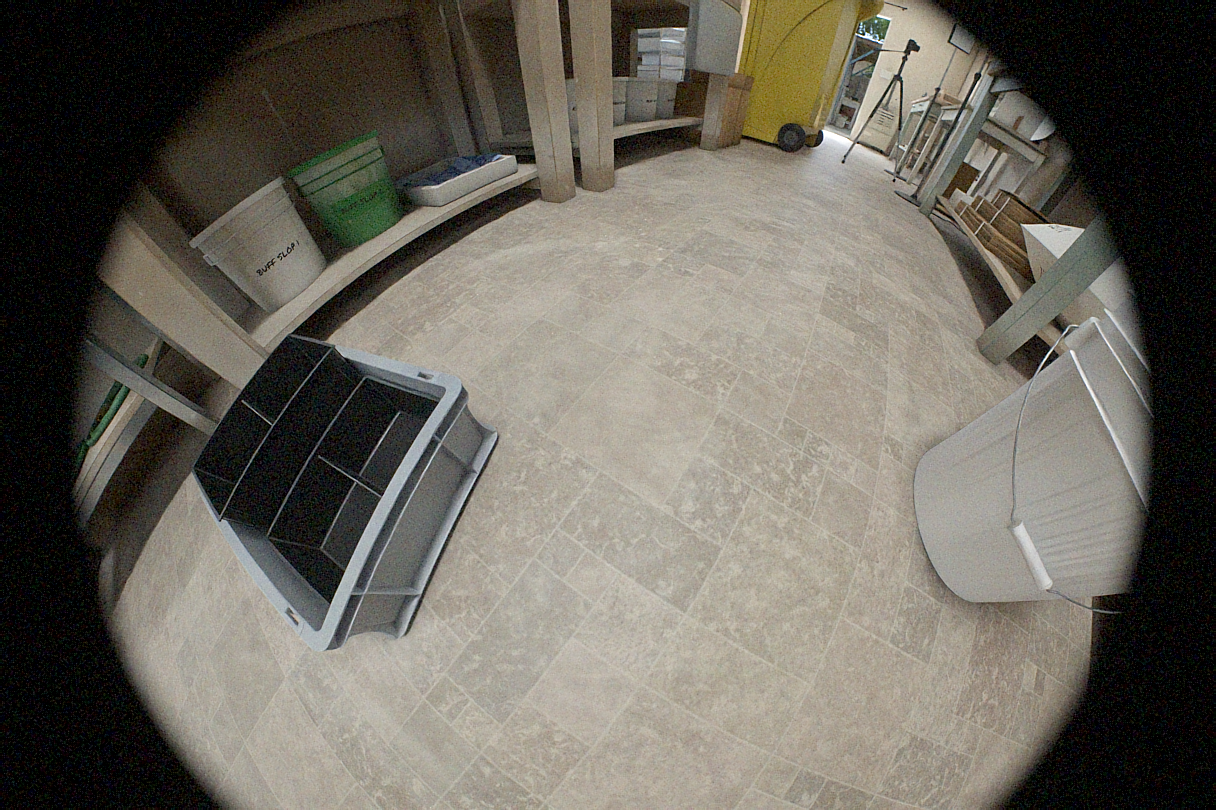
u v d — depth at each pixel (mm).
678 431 384
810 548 305
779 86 1100
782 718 217
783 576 292
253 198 274
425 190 570
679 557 309
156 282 148
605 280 547
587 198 784
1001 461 189
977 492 215
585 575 303
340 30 266
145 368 243
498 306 520
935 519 273
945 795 120
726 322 484
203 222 315
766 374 428
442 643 264
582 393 416
